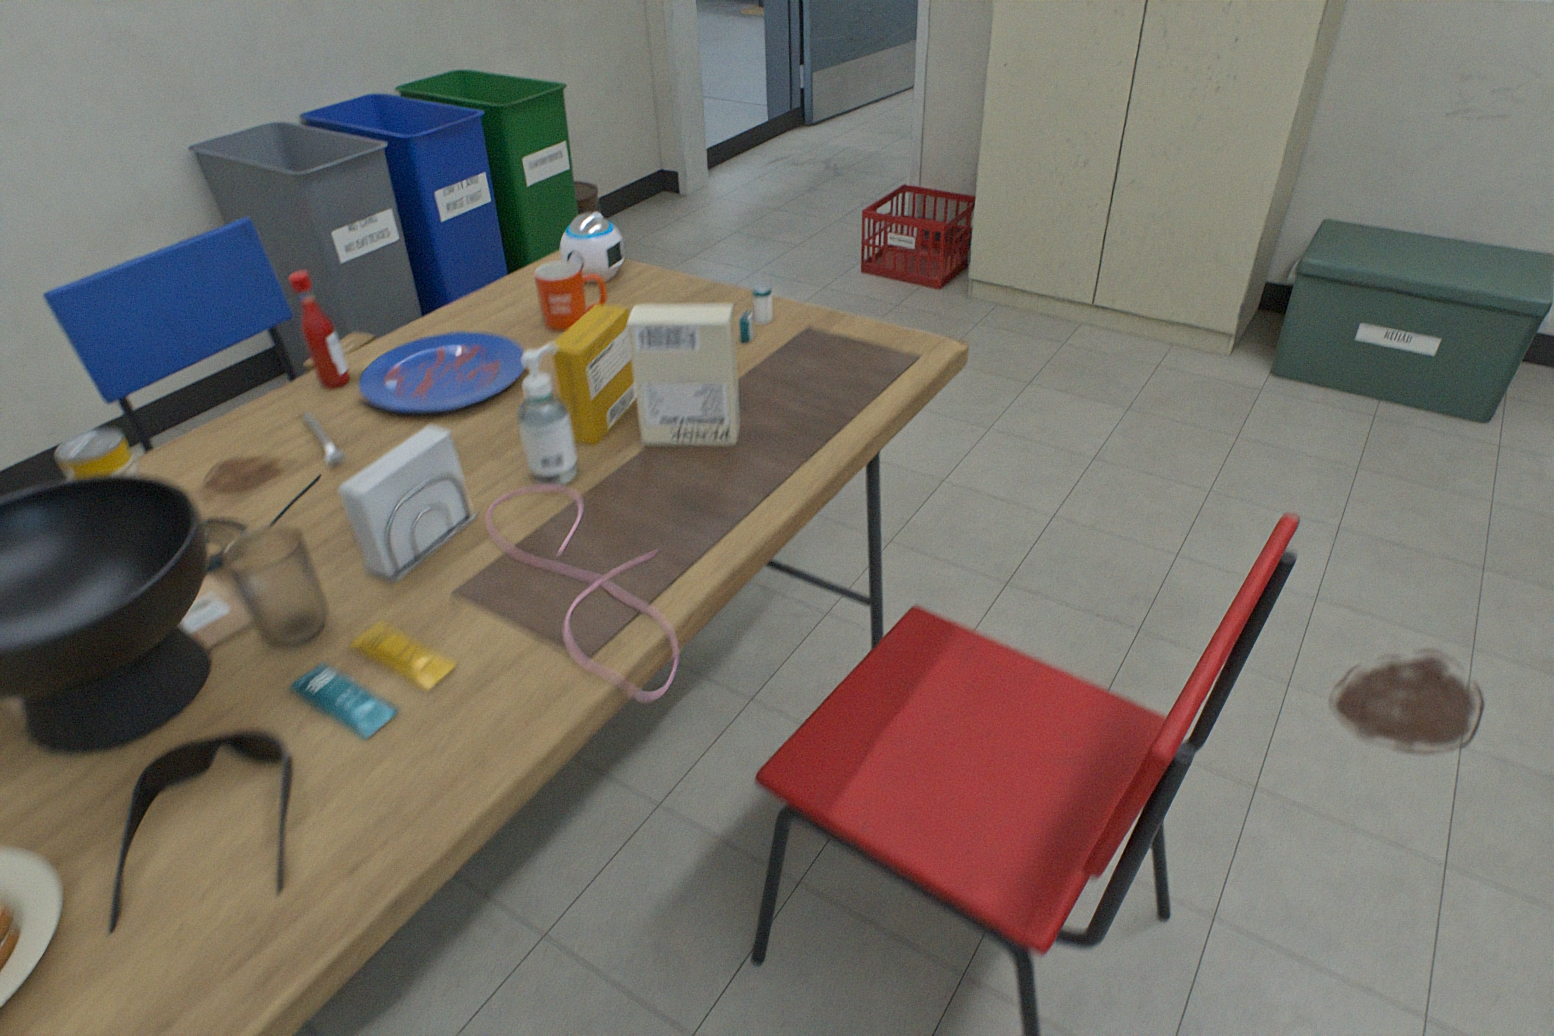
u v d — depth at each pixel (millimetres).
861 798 1265
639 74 4176
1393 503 2474
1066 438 2761
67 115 2497
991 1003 1504
